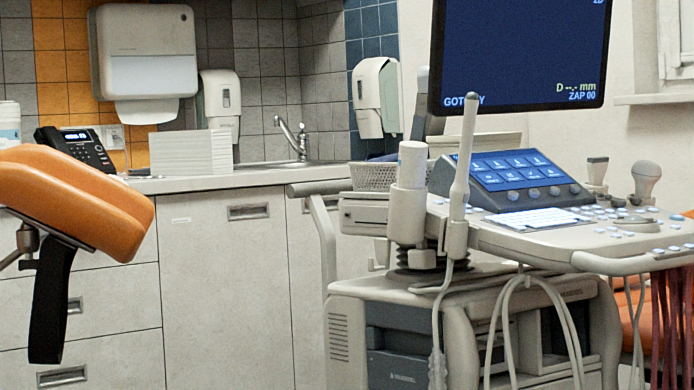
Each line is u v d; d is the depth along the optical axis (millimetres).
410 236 2372
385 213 2556
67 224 1980
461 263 2701
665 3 3746
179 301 3471
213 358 3536
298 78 4340
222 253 3543
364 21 3994
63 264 1997
